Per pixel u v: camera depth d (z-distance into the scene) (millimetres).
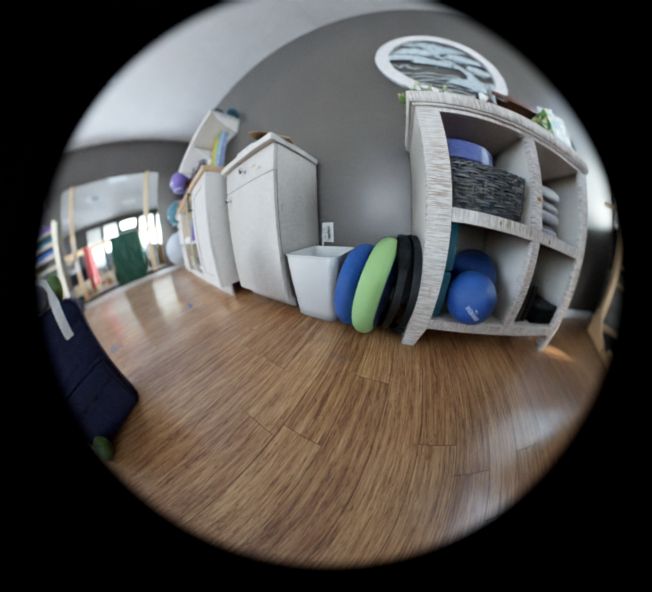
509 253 237
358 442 158
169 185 1279
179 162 1258
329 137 561
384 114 393
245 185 499
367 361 373
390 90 298
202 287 940
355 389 288
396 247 368
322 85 393
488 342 303
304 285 549
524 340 204
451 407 172
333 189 674
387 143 465
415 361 341
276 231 499
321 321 577
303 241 665
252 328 520
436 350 360
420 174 300
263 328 526
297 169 525
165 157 932
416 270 314
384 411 219
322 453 138
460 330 310
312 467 107
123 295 611
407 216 566
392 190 552
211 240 625
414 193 438
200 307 642
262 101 566
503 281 268
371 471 92
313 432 184
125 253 734
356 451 139
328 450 145
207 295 799
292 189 528
